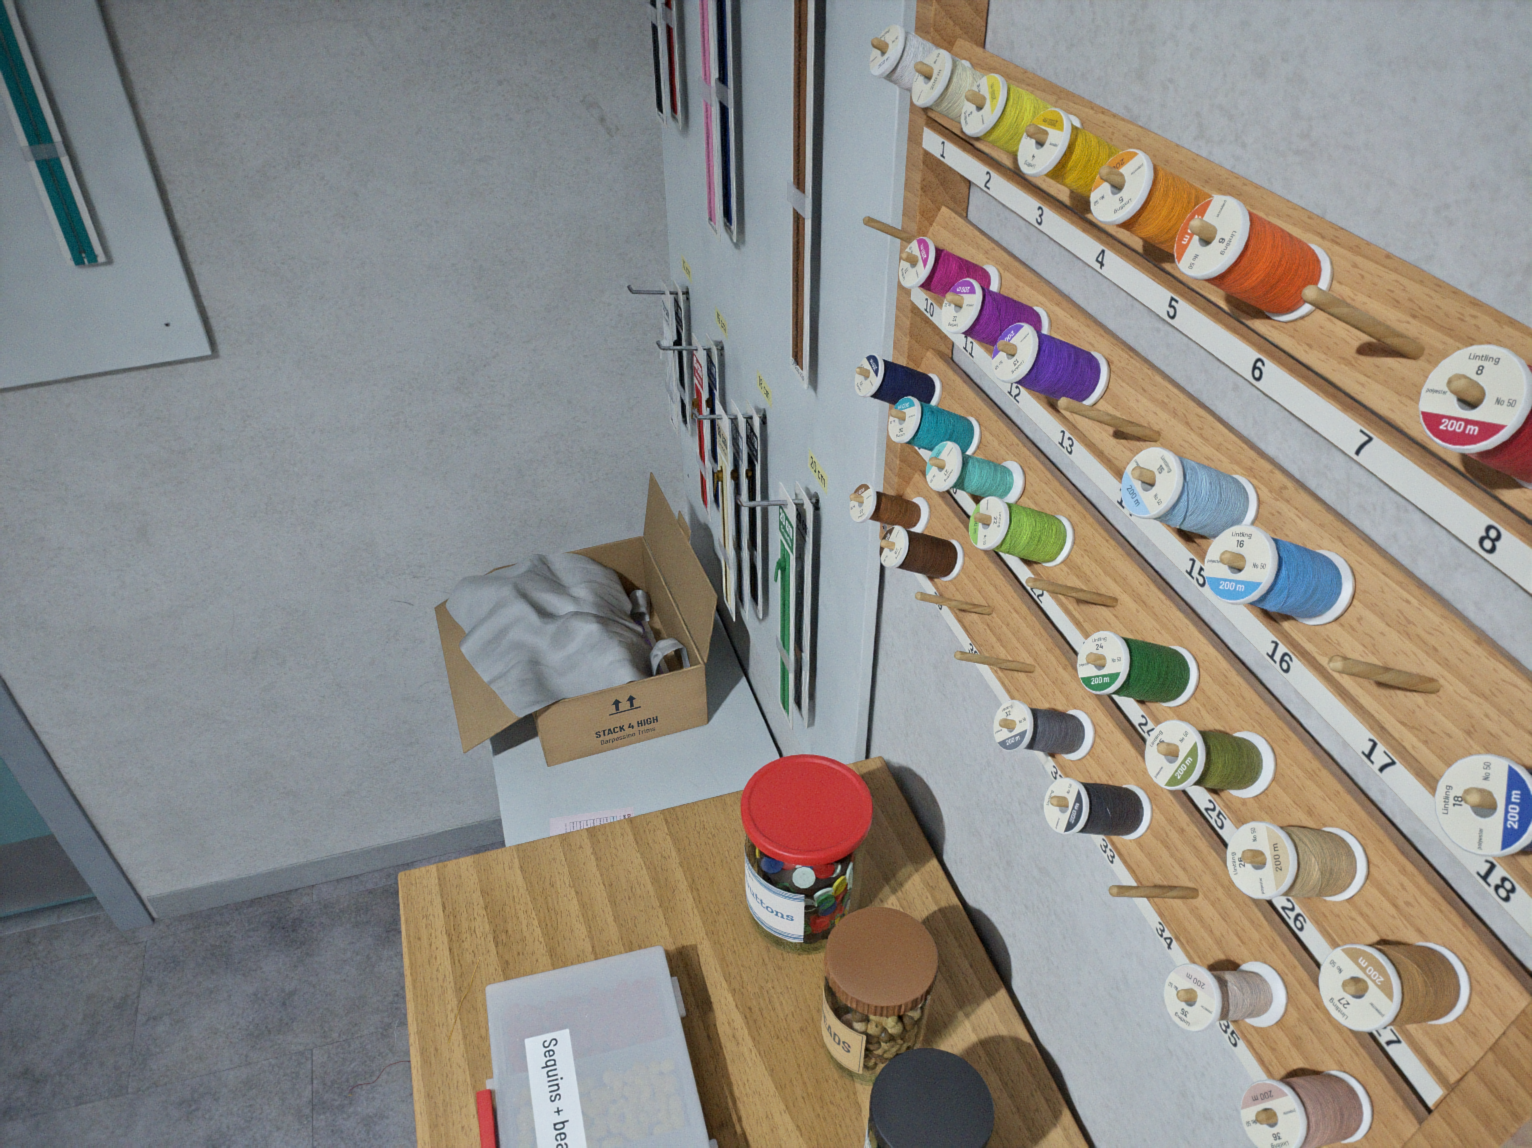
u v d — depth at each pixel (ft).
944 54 1.576
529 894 2.793
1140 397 1.515
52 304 4.116
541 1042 2.335
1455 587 1.142
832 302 2.716
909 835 2.931
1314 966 1.444
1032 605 2.050
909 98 2.118
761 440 3.680
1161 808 1.679
